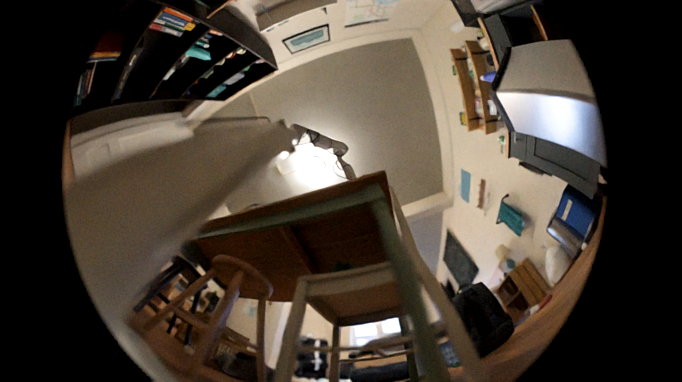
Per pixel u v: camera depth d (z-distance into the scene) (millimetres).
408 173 2692
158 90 615
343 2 878
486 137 1293
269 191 2917
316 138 890
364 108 2341
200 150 177
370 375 649
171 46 419
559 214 271
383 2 911
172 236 109
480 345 236
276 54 1534
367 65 2088
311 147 2594
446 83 1659
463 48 924
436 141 2458
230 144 245
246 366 293
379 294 497
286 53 1607
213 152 199
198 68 766
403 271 253
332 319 530
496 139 1136
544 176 554
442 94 1852
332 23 1217
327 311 523
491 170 1336
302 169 2722
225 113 2393
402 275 247
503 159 1096
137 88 409
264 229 617
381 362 865
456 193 2306
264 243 648
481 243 1669
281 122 559
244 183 286
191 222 144
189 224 141
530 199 751
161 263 89
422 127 2391
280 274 731
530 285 459
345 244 754
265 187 2890
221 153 215
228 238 659
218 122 2451
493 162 1273
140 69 378
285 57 1706
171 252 109
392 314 524
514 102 295
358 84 2209
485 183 1491
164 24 204
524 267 703
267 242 644
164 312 180
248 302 1758
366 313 571
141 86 441
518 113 310
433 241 3281
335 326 541
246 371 262
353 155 2618
